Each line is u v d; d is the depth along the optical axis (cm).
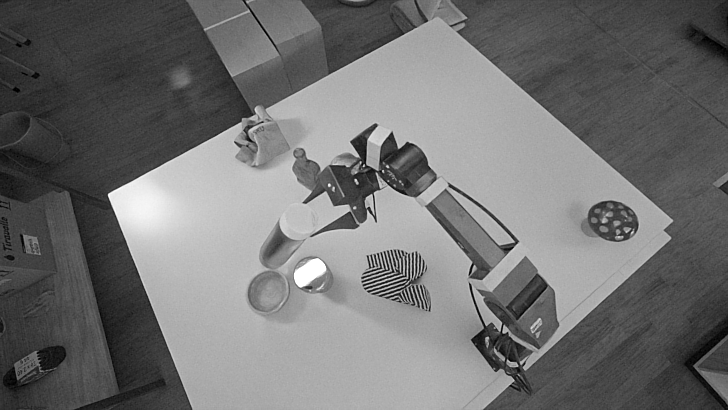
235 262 83.6
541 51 212.1
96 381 116.6
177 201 90.9
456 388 71.2
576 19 223.0
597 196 88.5
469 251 42.0
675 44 211.7
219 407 70.8
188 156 96.7
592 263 81.3
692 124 186.9
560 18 223.8
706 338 142.5
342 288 80.3
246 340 76.1
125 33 228.1
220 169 94.6
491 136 97.0
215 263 83.6
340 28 225.0
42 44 225.6
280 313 78.3
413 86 105.3
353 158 89.1
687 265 155.2
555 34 217.9
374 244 84.6
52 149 177.7
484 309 77.6
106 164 185.5
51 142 176.3
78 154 188.6
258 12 121.7
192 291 80.9
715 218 164.2
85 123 197.5
